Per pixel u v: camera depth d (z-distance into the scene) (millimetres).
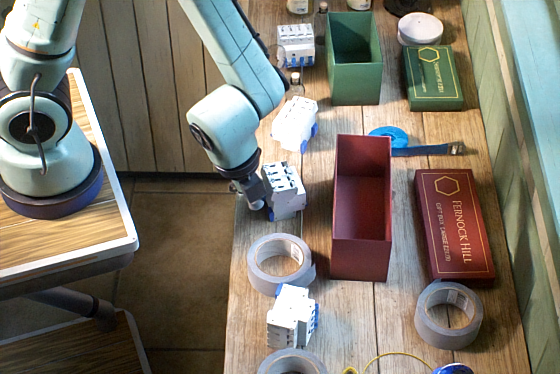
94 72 2491
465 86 1971
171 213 2806
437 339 1499
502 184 1728
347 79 1856
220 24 1238
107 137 2676
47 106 1370
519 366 1500
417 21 2063
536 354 1476
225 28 1243
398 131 1825
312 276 1586
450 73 1948
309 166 1788
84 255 1465
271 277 1545
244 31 1262
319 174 1774
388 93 1944
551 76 1540
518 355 1514
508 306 1581
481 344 1526
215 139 1263
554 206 1339
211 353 2475
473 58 2021
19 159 1429
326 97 1927
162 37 2407
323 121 1876
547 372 1415
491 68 1810
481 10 1913
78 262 1471
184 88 2541
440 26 2055
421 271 1624
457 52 2049
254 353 1494
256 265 1560
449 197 1705
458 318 1559
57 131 1408
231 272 1604
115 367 2269
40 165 1430
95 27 2378
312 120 1813
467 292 1542
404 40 2051
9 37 1305
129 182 2884
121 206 1537
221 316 2557
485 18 1872
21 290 1466
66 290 2201
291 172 1662
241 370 1471
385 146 1707
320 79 1965
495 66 1774
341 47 2012
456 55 2042
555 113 1477
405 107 1917
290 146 1804
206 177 2903
